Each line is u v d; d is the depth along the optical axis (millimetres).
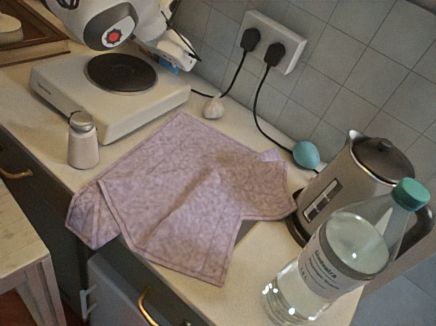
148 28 637
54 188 633
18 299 1186
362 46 659
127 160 643
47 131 642
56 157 605
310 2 677
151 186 599
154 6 611
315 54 724
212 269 535
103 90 679
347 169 531
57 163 596
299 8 696
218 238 580
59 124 664
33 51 767
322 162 839
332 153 819
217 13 820
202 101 869
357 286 382
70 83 665
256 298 530
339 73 713
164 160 672
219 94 790
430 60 602
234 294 523
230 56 859
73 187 572
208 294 511
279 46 701
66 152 620
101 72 703
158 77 773
